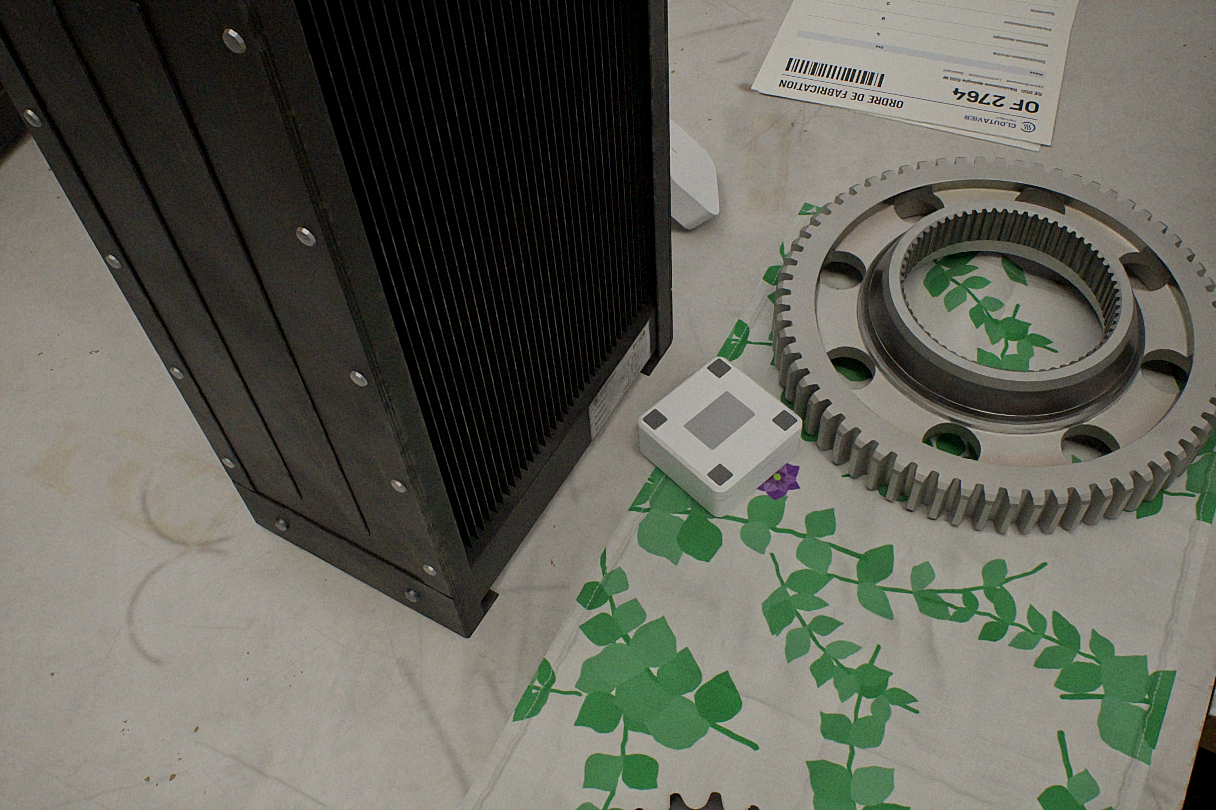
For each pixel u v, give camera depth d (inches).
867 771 23.58
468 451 23.02
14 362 30.99
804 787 23.48
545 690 24.97
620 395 28.34
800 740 24.01
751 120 34.45
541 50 19.30
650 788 23.66
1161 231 29.26
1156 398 26.86
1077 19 36.17
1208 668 24.35
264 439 22.87
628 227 25.58
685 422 27.14
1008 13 36.38
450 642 25.75
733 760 23.88
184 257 18.56
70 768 24.63
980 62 35.17
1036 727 23.86
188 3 13.26
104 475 28.79
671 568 26.41
